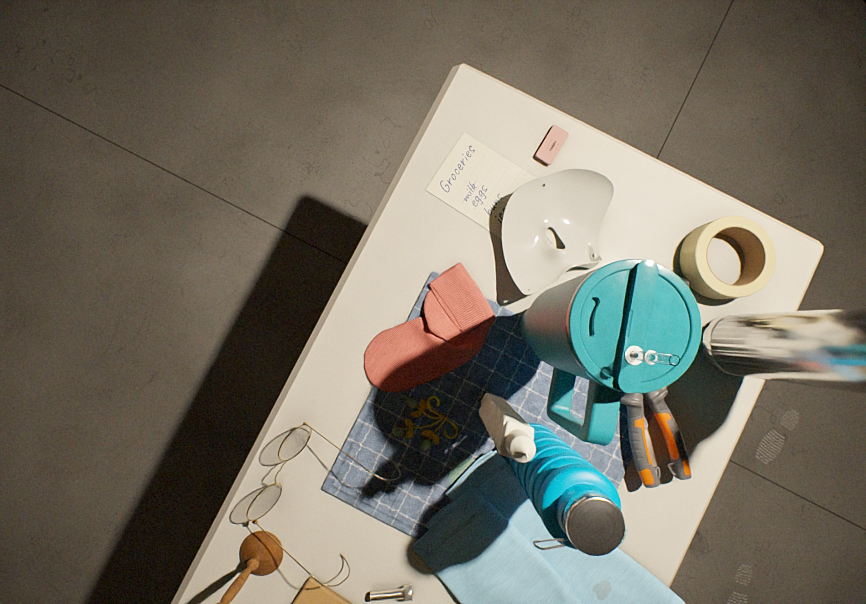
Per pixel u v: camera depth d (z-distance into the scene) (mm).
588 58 1469
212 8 1479
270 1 1481
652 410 530
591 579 522
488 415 444
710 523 1374
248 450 1388
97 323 1413
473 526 512
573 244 548
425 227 561
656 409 522
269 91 1461
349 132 1452
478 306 540
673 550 536
